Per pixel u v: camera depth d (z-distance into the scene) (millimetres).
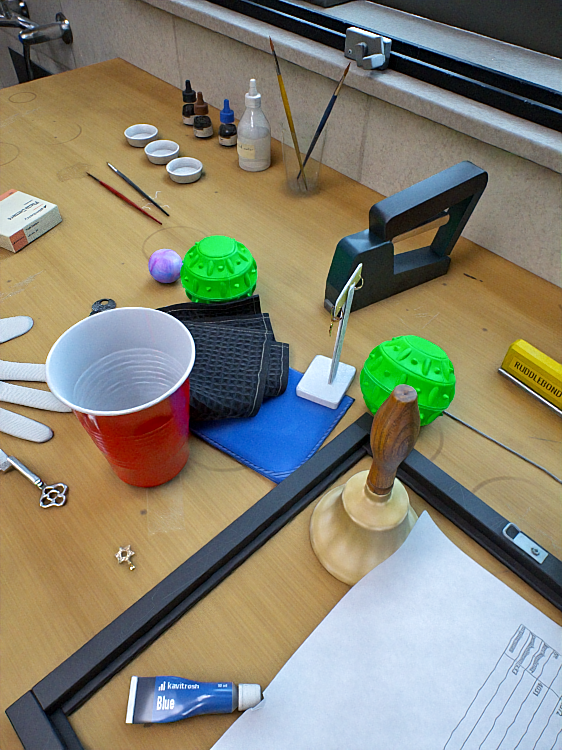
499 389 492
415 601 366
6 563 383
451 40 690
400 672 338
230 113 758
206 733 317
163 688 321
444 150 610
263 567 382
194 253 514
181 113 866
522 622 358
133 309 381
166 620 353
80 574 378
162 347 397
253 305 532
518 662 342
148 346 401
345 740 315
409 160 652
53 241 636
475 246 636
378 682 335
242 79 801
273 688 323
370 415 449
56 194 704
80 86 933
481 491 423
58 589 371
